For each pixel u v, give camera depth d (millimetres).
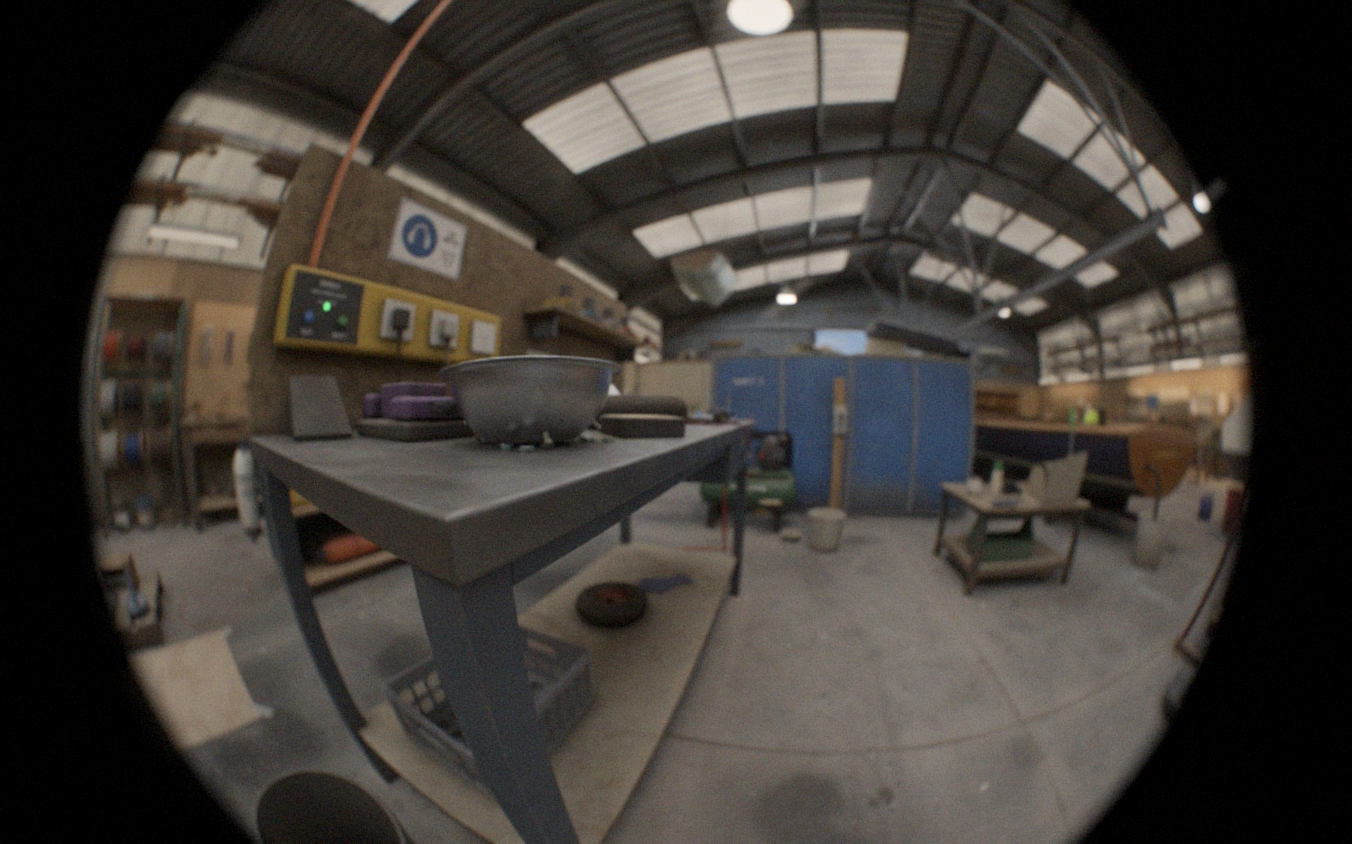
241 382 1793
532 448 360
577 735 599
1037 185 3339
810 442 3131
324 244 458
